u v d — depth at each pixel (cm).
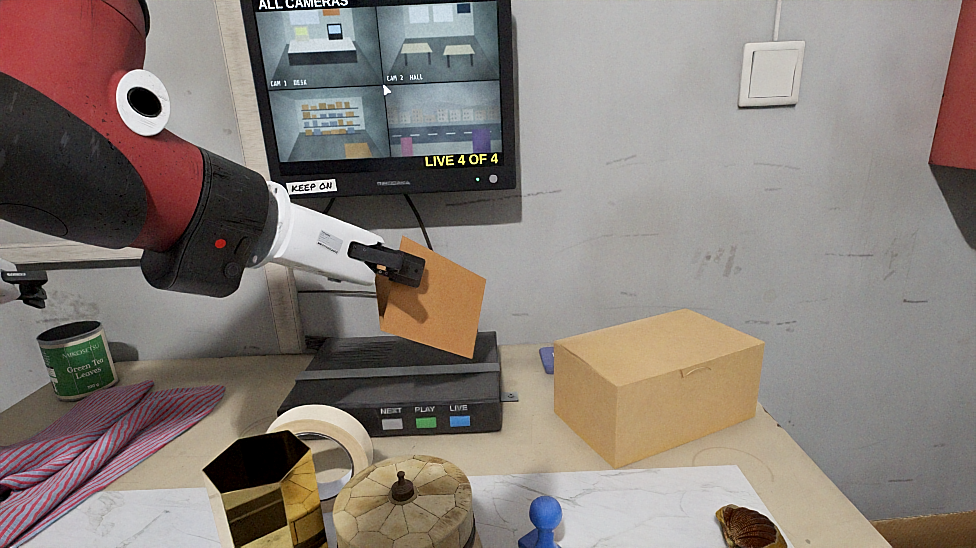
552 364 77.4
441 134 71.3
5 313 86.9
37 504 52.5
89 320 80.2
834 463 97.4
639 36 74.7
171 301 86.5
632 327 67.7
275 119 70.5
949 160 76.7
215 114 77.5
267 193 40.5
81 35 31.6
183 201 35.0
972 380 92.3
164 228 35.0
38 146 28.4
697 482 54.4
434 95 69.8
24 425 70.9
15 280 62.6
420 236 83.4
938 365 91.3
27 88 28.6
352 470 51.1
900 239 84.3
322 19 66.8
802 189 81.6
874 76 76.6
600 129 78.6
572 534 48.6
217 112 77.4
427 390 66.0
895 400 93.4
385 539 39.2
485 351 75.8
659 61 75.8
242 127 76.1
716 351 60.5
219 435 66.6
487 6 66.5
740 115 78.2
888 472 98.1
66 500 55.4
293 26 67.0
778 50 74.0
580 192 81.5
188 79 76.0
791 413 94.0
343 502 43.2
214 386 77.5
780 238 84.0
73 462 59.2
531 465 58.4
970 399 93.5
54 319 87.3
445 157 72.3
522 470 57.7
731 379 61.3
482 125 71.0
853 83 76.9
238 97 74.9
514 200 81.8
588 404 59.8
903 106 78.0
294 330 86.0
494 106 70.3
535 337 89.0
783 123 78.6
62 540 50.6
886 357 90.7
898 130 79.0
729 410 62.7
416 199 81.6
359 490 44.4
